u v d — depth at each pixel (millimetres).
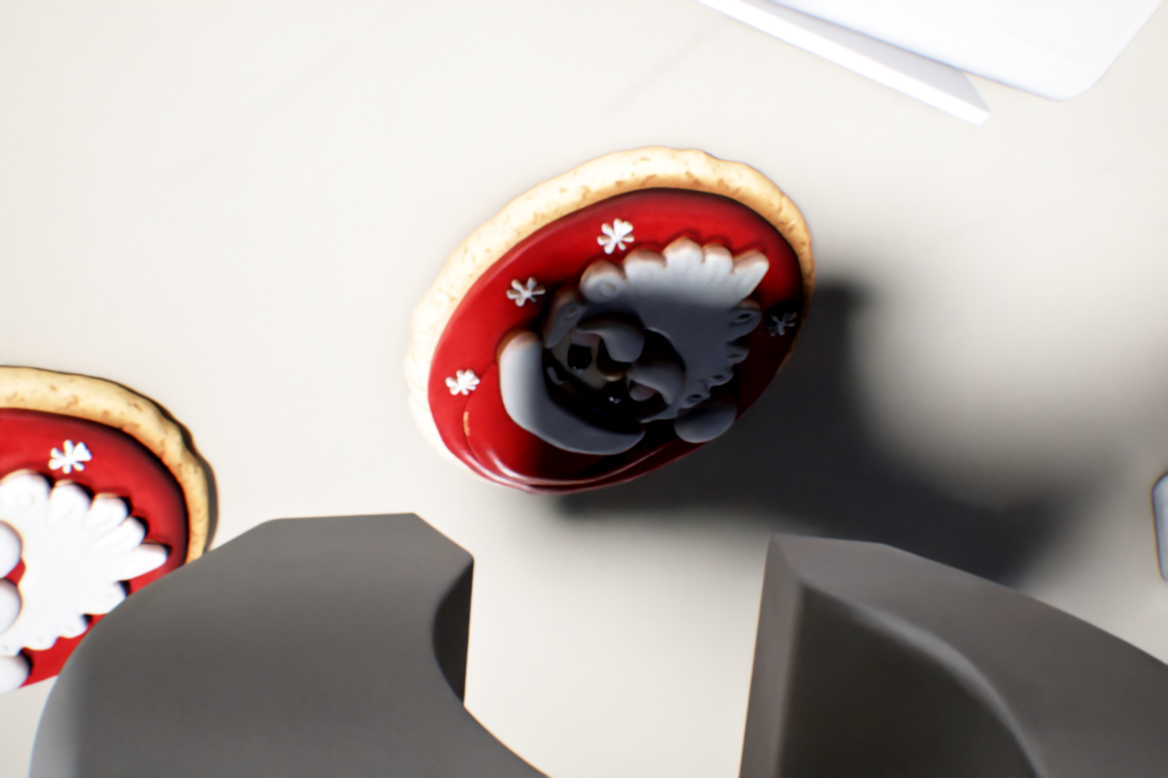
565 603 431
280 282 309
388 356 335
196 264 298
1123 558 536
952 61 267
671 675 482
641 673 474
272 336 319
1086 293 413
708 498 419
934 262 380
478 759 87
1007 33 267
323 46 273
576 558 417
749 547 444
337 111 284
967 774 106
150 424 314
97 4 252
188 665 96
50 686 375
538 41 289
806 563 137
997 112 349
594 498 400
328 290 315
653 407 357
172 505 328
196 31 262
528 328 326
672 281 326
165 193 284
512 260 312
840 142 338
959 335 406
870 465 436
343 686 95
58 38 254
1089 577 538
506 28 284
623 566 428
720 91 314
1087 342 430
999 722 101
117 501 316
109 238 287
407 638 103
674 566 437
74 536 317
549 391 338
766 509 433
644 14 293
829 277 369
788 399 399
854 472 435
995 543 495
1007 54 270
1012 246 386
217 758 85
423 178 303
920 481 451
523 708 464
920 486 453
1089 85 285
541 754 488
